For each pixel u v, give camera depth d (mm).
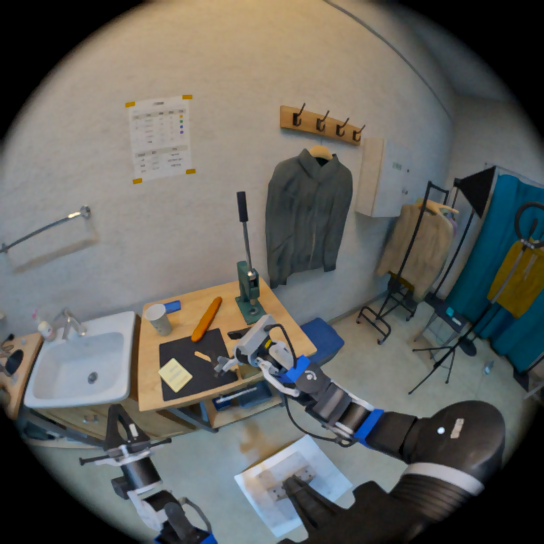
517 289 698
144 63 238
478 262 1251
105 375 500
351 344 1491
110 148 360
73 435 332
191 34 228
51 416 239
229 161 589
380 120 729
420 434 115
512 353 847
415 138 918
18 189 194
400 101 687
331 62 452
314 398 266
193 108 420
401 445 131
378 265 1558
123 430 484
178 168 520
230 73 385
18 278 300
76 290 508
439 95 744
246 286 595
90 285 540
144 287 683
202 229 688
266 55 374
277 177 649
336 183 784
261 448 795
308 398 300
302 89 510
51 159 244
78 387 406
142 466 125
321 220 875
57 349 425
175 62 285
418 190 1278
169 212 588
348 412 262
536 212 494
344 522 56
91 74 163
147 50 209
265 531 327
